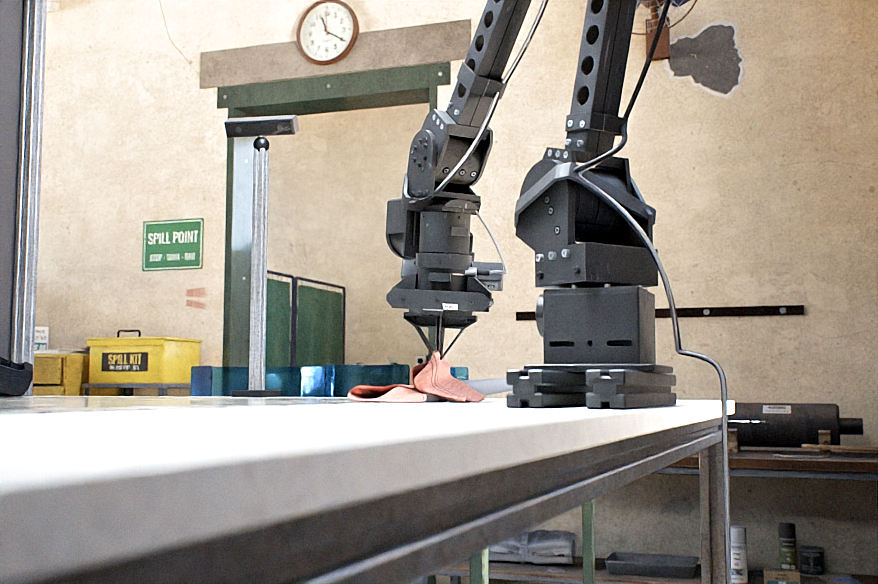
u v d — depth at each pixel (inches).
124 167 209.98
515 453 18.11
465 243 44.95
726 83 169.83
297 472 10.76
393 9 192.09
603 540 170.37
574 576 151.87
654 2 167.48
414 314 45.26
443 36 187.60
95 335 208.87
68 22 218.07
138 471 8.32
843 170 162.51
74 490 7.61
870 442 157.82
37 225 76.79
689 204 170.25
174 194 205.27
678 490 166.93
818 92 164.82
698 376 167.38
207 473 9.22
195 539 9.09
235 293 200.26
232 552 10.28
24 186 76.67
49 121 217.57
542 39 181.52
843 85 163.62
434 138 44.18
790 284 163.74
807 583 147.33
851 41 163.78
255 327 67.60
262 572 11.41
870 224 160.48
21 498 7.12
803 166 164.62
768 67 167.81
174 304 203.06
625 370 30.64
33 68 76.99
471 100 43.48
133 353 188.66
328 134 348.08
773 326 164.08
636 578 150.27
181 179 205.01
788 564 150.66
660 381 36.58
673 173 171.60
